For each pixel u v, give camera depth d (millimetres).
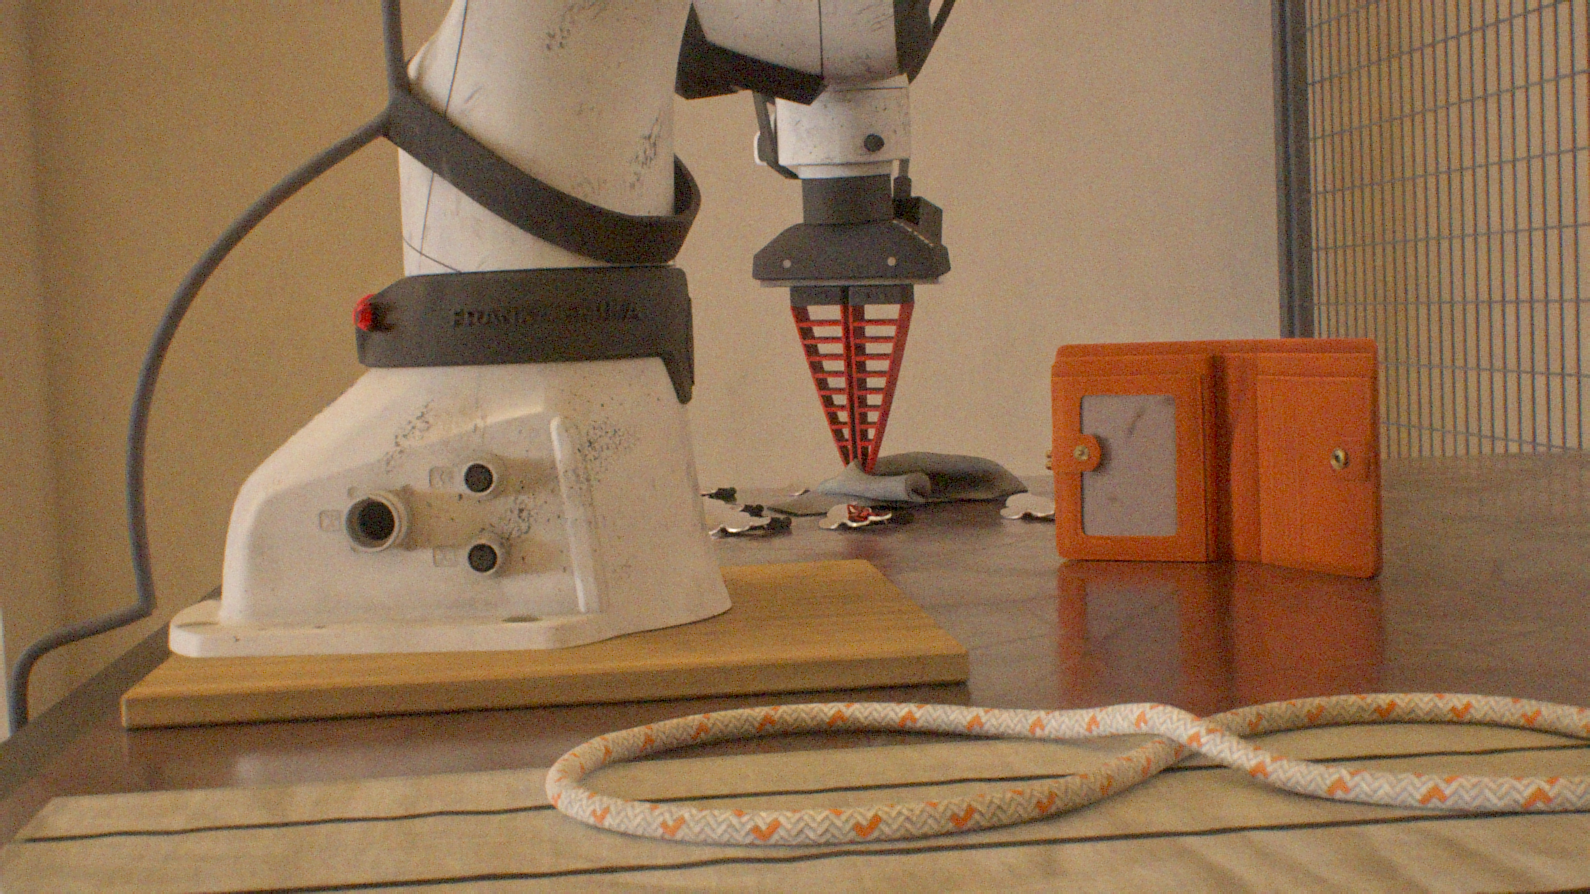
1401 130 3610
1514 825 546
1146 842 545
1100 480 1133
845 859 541
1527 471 1556
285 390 4128
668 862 545
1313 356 1050
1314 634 867
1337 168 4271
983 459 1506
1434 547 1134
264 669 803
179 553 4129
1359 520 1023
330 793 641
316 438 866
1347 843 536
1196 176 4248
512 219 850
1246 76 4245
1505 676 758
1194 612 939
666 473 882
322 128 4104
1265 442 1089
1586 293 4328
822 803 603
